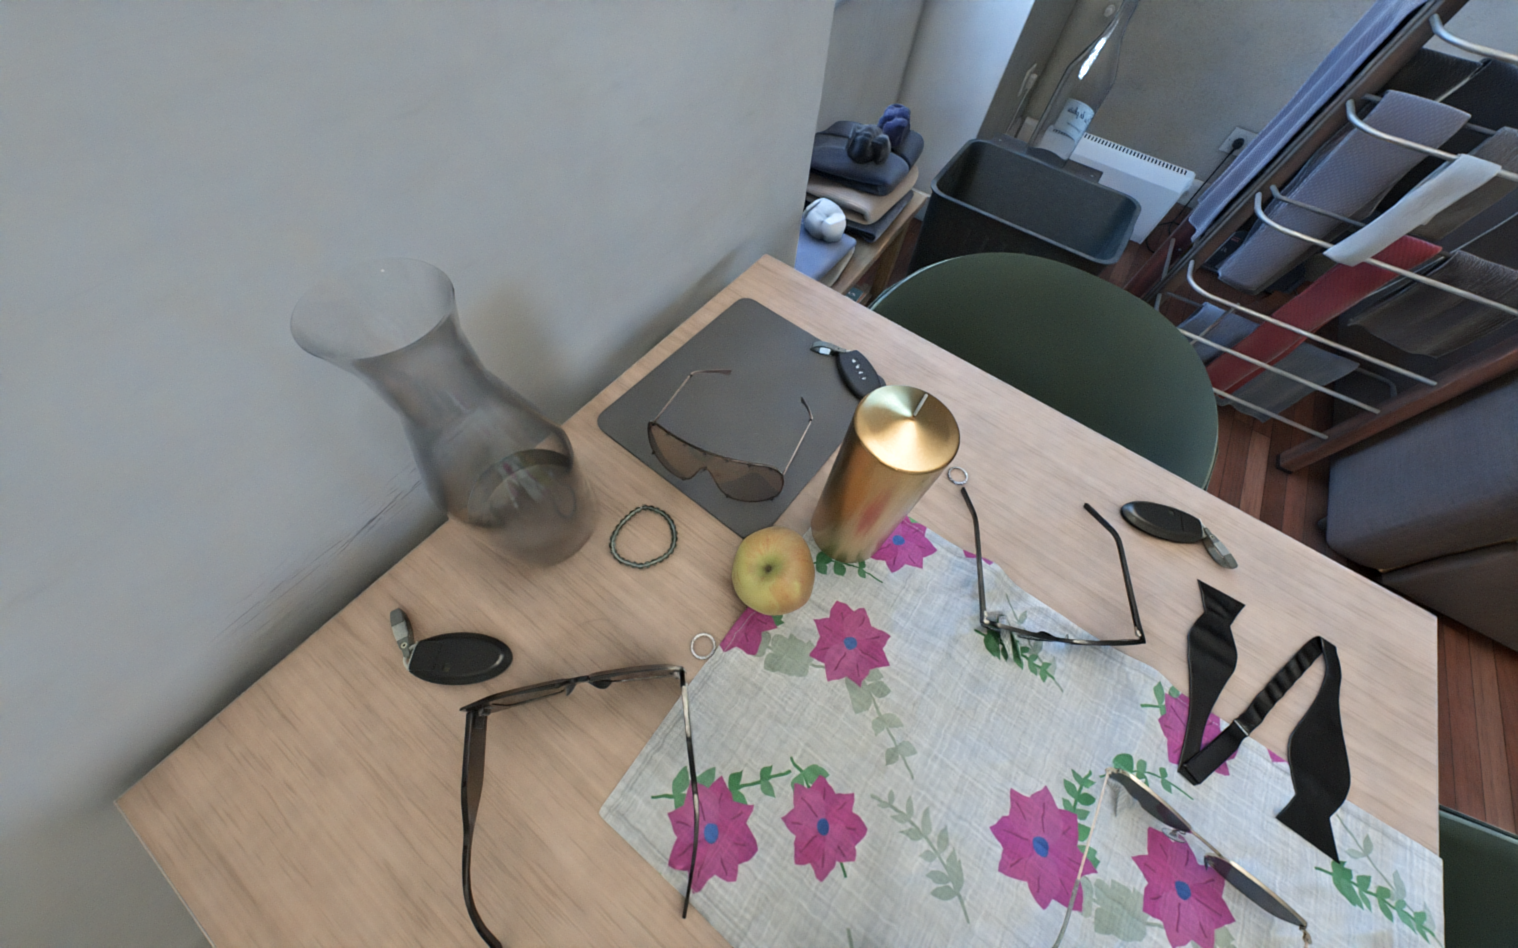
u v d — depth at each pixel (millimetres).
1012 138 1566
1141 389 681
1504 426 1037
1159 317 647
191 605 321
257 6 214
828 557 456
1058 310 703
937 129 1709
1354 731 414
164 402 257
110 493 258
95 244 211
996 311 737
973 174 1523
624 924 322
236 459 299
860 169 1060
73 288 212
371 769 353
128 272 223
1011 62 1507
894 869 345
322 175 263
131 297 228
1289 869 362
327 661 385
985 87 1550
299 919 312
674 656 405
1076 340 710
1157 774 386
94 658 291
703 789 361
